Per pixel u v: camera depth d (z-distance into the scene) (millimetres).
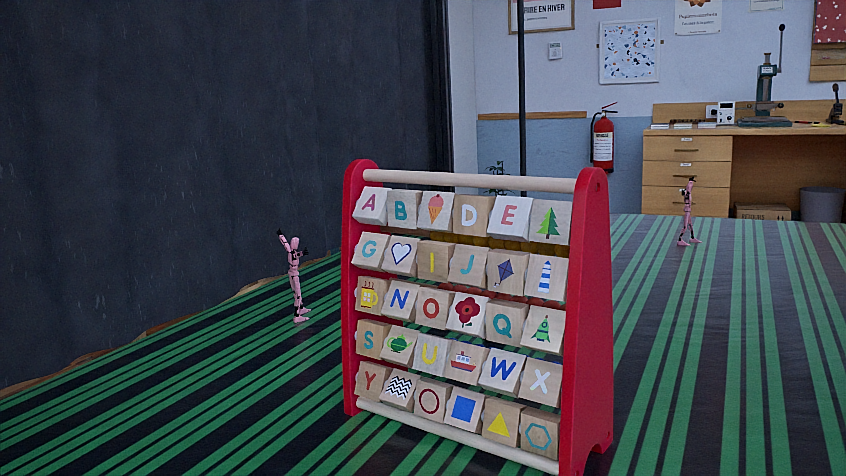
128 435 701
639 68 4430
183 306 1088
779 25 4019
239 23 1182
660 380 771
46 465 646
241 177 1222
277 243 1298
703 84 4289
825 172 4070
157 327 3451
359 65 1573
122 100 963
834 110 3768
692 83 4316
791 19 3983
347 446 662
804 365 787
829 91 3984
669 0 4258
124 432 708
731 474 579
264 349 929
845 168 4016
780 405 695
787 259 1244
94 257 925
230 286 1178
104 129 925
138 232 1006
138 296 1009
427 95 1901
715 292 1076
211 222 1121
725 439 636
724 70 4215
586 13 4503
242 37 1190
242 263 1239
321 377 828
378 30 1612
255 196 1257
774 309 983
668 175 3916
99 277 934
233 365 878
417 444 659
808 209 3921
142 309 1020
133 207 994
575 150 4759
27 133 828
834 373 761
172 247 1061
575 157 4771
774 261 1236
